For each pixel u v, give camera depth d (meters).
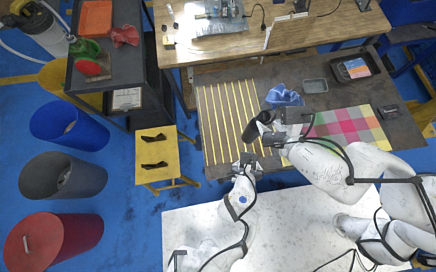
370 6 1.320
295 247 1.023
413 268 1.545
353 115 1.120
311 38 1.244
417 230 0.536
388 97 1.156
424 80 1.920
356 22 1.277
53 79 1.786
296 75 1.224
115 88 1.185
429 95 2.052
